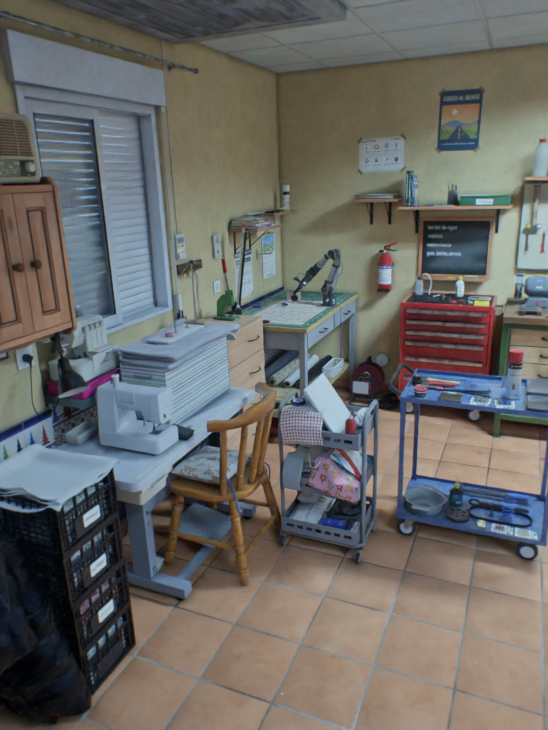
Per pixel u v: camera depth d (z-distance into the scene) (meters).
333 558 2.909
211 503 3.220
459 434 4.241
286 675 2.233
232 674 2.246
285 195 4.784
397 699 2.114
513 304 4.231
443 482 3.343
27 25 2.415
